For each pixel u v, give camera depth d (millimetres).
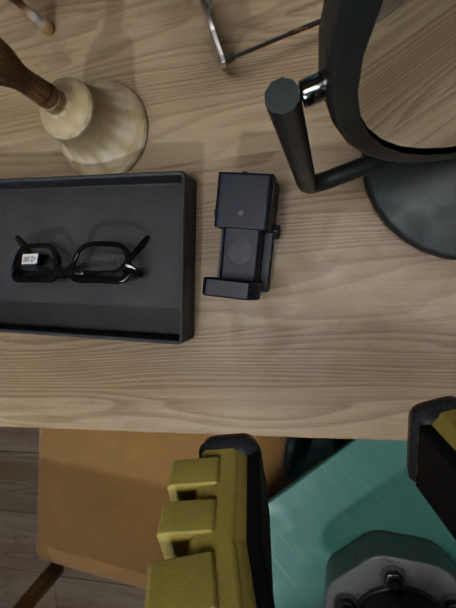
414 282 296
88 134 302
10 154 372
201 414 344
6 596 1370
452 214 273
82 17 345
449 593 407
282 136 131
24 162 369
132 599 1249
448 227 275
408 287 297
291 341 321
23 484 1319
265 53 310
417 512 453
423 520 452
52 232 362
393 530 460
